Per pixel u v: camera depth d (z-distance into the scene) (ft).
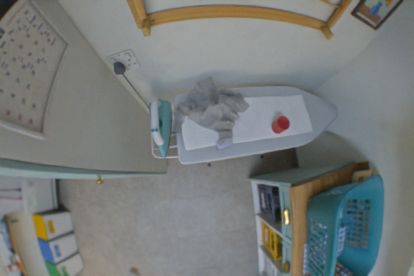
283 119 2.078
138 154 2.691
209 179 4.925
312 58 2.049
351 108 2.225
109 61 1.640
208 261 4.278
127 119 2.381
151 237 4.465
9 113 0.390
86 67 1.269
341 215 1.842
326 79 2.742
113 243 4.340
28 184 2.890
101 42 1.316
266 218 3.707
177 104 2.380
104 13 0.968
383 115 1.418
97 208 4.630
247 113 2.337
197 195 4.812
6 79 0.326
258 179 3.762
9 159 0.394
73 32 0.935
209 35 1.614
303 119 2.320
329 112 2.372
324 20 1.198
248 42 1.773
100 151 1.526
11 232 1.442
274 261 2.934
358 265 1.089
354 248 1.371
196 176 4.946
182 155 2.208
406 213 0.744
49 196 3.856
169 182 4.904
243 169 4.989
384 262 0.813
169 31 1.461
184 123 2.299
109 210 4.635
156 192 4.824
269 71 2.497
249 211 4.679
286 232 2.277
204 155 2.208
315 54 1.932
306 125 2.296
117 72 1.784
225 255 4.329
